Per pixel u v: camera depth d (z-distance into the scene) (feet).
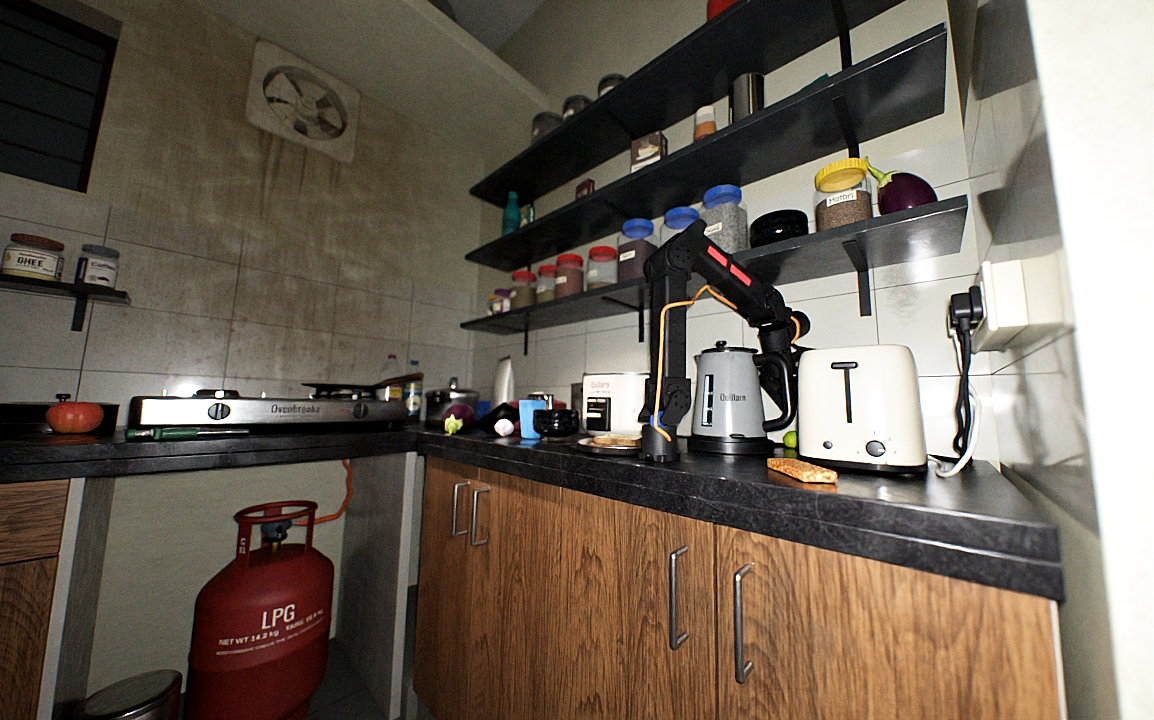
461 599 3.053
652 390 2.242
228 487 4.106
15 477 2.045
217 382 4.100
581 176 5.050
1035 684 1.044
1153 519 0.827
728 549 1.664
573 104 4.375
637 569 1.967
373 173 5.460
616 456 2.228
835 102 2.480
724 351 2.587
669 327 2.183
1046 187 1.057
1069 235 0.957
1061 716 1.041
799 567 1.472
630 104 3.821
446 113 5.818
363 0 4.152
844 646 1.349
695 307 3.709
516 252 5.130
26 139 3.507
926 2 2.693
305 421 3.409
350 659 4.288
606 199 3.754
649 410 2.270
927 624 1.209
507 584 2.675
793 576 1.483
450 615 3.142
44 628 2.116
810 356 1.999
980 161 1.996
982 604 1.132
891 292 2.672
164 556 3.716
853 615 1.342
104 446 2.290
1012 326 1.395
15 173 3.451
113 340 3.571
